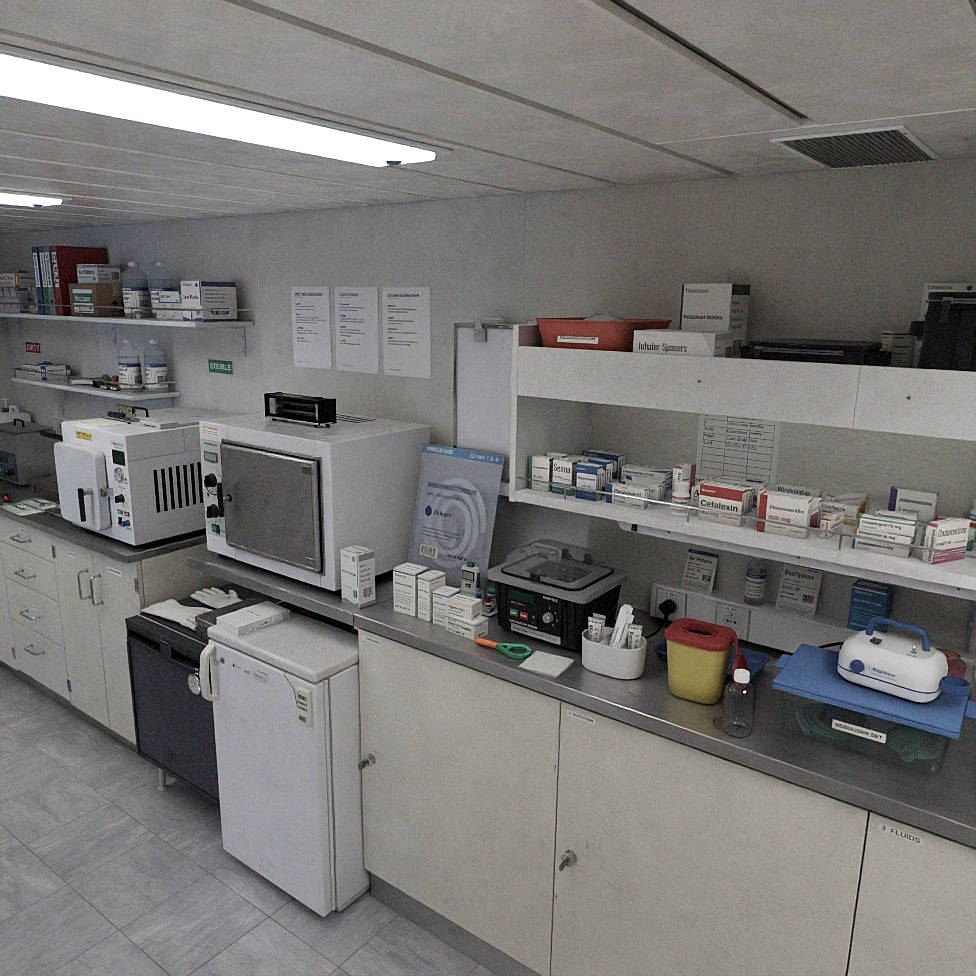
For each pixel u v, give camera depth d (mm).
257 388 3200
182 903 2459
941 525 1496
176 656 2671
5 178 2134
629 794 1804
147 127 1448
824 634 1939
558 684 1854
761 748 1599
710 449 2094
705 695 1758
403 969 2229
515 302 2389
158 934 2339
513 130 1433
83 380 3710
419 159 1618
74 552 3142
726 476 2019
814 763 1550
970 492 1754
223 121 1284
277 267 3002
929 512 1747
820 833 1548
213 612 2683
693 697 1774
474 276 2463
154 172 1992
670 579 2238
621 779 1810
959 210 1680
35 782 3054
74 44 967
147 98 1142
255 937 2333
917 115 1279
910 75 1052
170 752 2792
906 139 1443
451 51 975
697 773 1689
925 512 1752
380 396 2795
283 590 2426
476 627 2080
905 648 1581
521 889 2060
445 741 2135
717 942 1731
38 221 3446
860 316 1830
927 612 1853
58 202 2529
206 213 3003
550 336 1940
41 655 3506
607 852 1870
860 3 800
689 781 1704
